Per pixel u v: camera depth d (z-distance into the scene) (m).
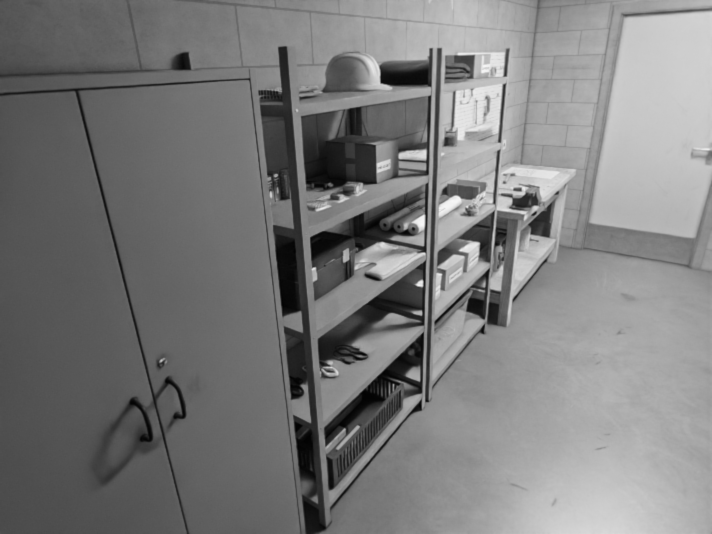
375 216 2.657
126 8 1.322
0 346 0.831
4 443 0.869
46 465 0.942
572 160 4.481
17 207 0.809
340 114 2.209
